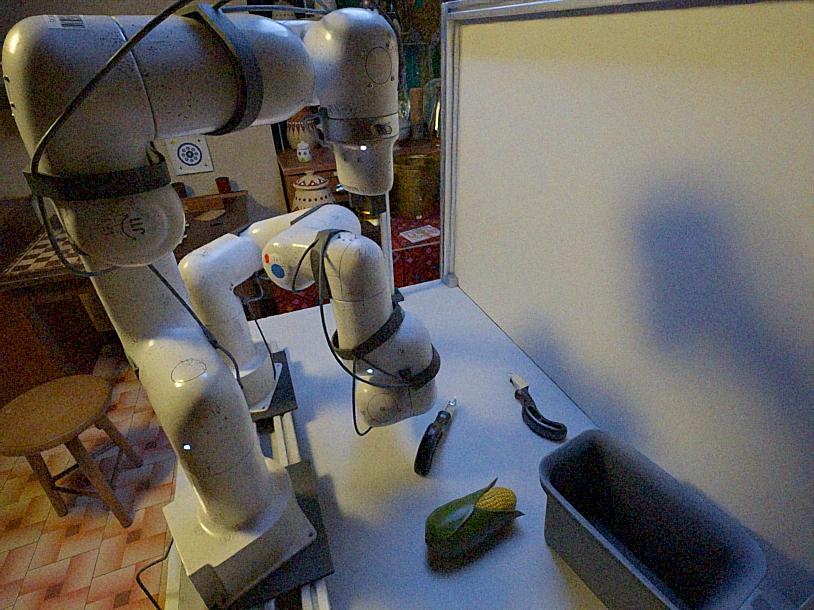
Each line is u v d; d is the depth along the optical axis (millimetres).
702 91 457
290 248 524
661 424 610
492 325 1010
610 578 477
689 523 480
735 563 442
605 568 479
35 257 1533
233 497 467
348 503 635
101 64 261
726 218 463
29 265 1477
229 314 681
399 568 555
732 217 457
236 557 473
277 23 330
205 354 445
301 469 646
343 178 450
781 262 423
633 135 549
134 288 439
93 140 274
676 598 513
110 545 1390
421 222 1922
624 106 552
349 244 504
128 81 271
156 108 288
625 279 614
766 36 393
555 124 678
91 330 2201
